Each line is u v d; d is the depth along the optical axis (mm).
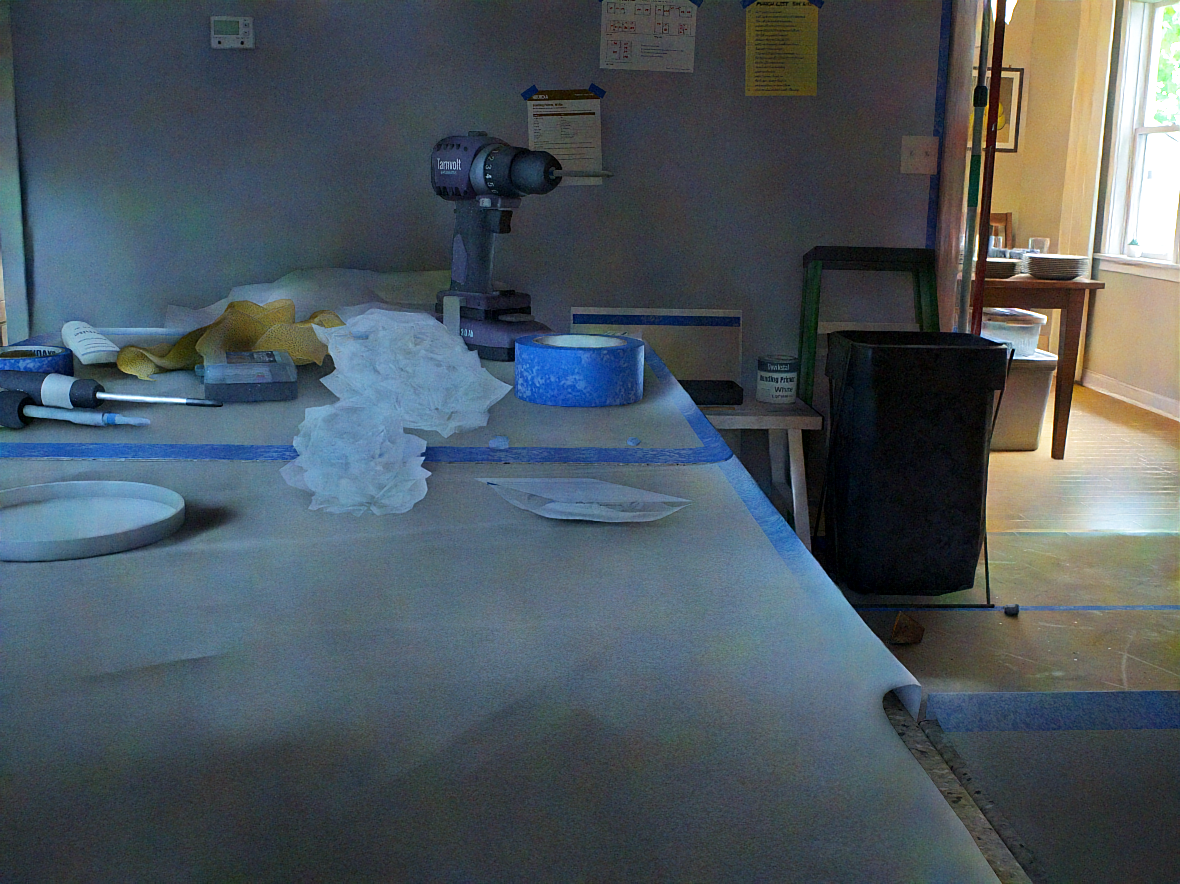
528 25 3585
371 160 3639
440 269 3717
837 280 3792
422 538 641
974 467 3216
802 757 404
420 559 603
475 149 1250
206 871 330
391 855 340
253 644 492
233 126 3596
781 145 3698
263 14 3536
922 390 3139
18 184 3580
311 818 359
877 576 3271
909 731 427
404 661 478
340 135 3619
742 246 3754
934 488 3224
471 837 351
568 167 3675
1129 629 3144
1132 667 2890
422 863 337
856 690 456
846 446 3267
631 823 361
